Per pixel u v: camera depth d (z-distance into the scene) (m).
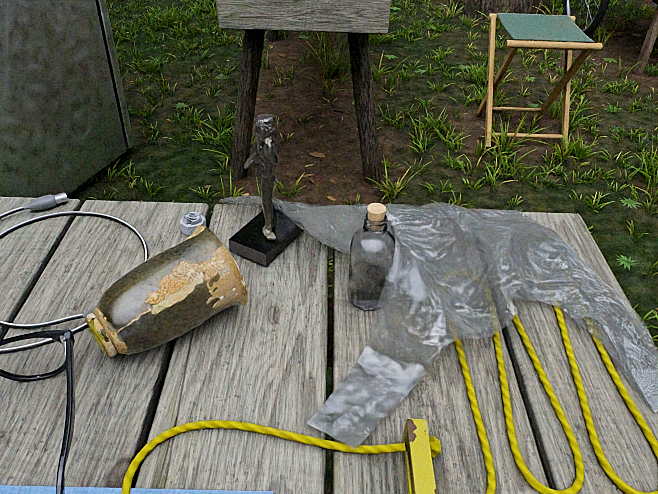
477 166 2.147
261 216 0.612
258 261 0.575
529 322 0.526
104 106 1.954
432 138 2.289
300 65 2.913
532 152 2.291
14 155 1.659
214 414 0.441
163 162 2.146
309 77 2.798
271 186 0.551
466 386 0.464
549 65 2.991
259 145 0.530
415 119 2.408
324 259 0.588
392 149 2.277
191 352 0.488
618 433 0.438
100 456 0.411
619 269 1.748
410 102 2.617
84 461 0.408
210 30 3.269
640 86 2.765
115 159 2.154
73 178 1.902
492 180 2.097
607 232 1.892
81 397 0.449
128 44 3.065
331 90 2.690
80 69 1.812
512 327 0.521
